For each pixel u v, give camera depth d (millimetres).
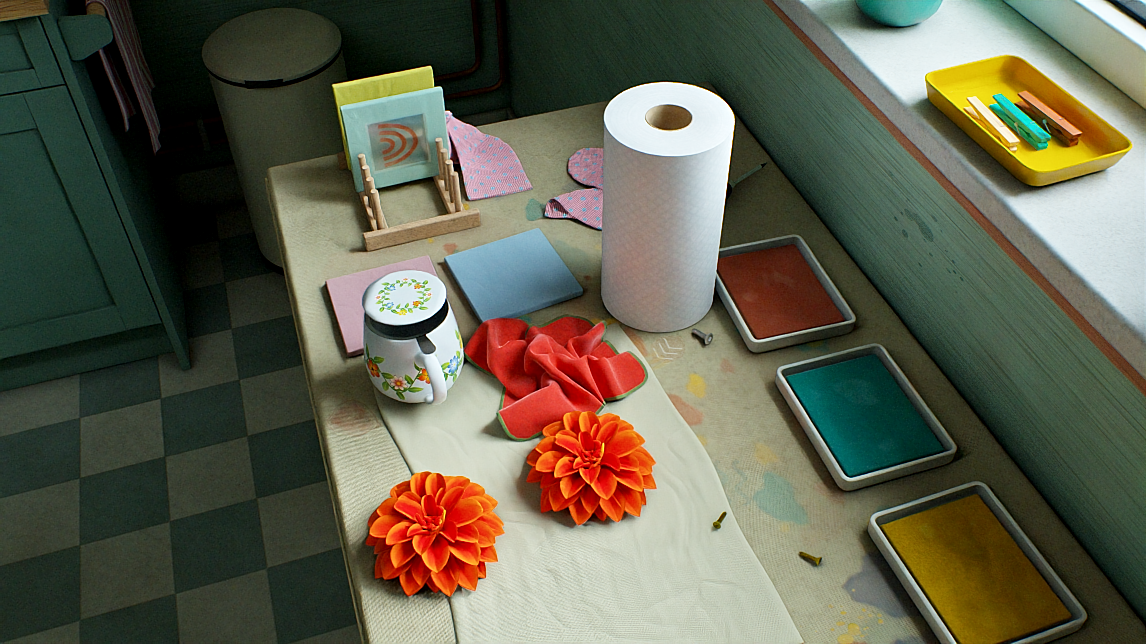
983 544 904
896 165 1077
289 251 1214
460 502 910
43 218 1930
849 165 1167
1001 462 984
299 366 2284
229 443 2134
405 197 1283
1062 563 906
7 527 1995
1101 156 882
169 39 2365
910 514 937
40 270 2003
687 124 1010
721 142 962
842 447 982
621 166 982
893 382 1039
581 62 2067
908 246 1090
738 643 856
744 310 1114
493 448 1003
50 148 1834
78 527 1993
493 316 1118
